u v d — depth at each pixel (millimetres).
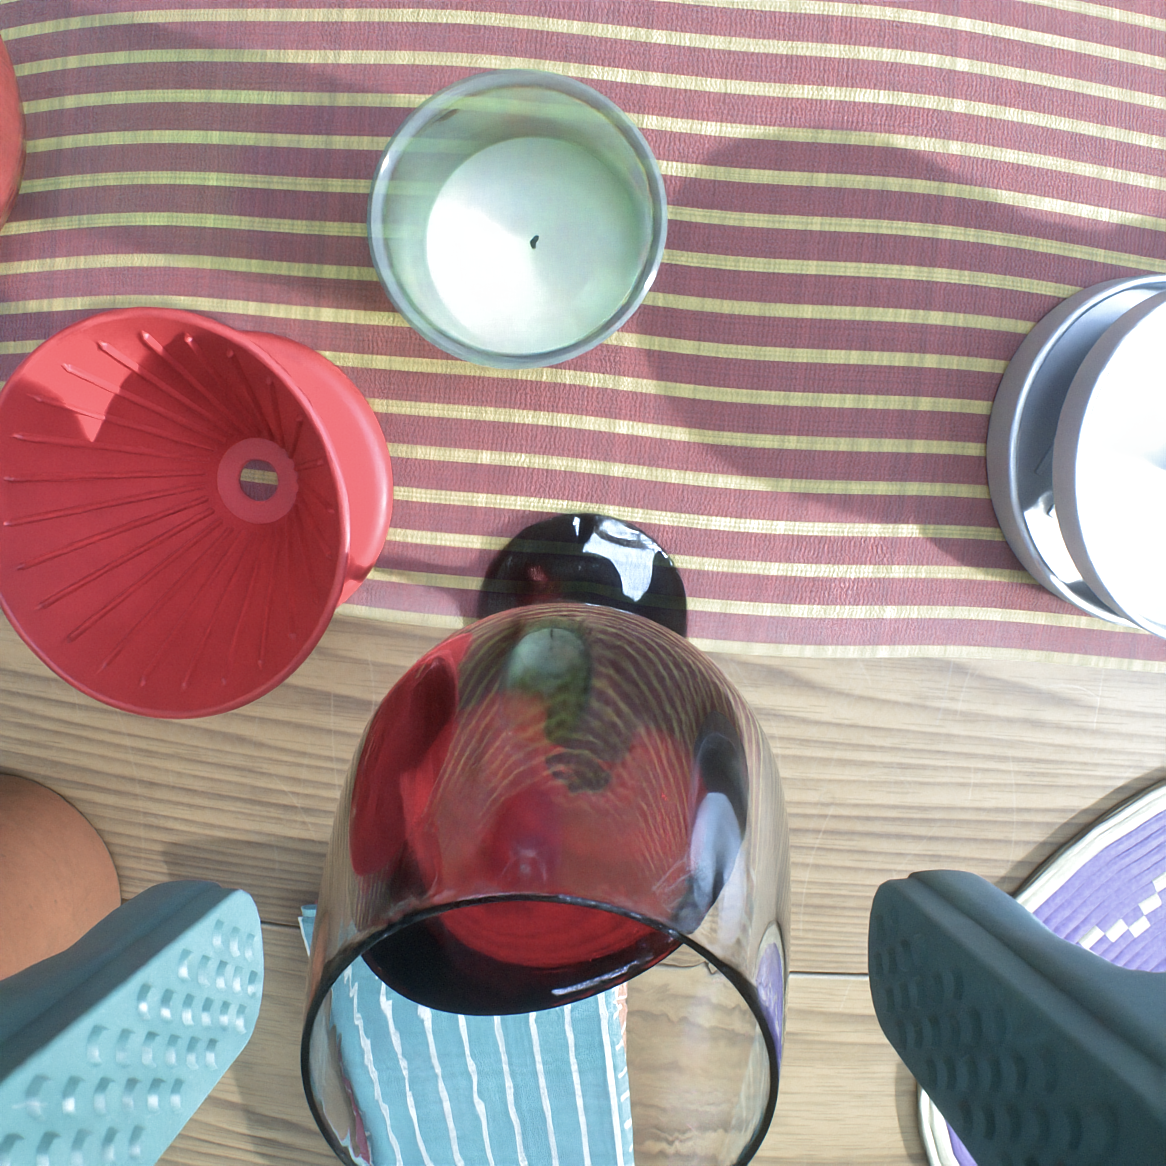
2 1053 52
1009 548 327
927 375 315
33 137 310
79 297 323
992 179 298
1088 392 256
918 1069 79
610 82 298
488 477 331
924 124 296
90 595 279
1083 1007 57
